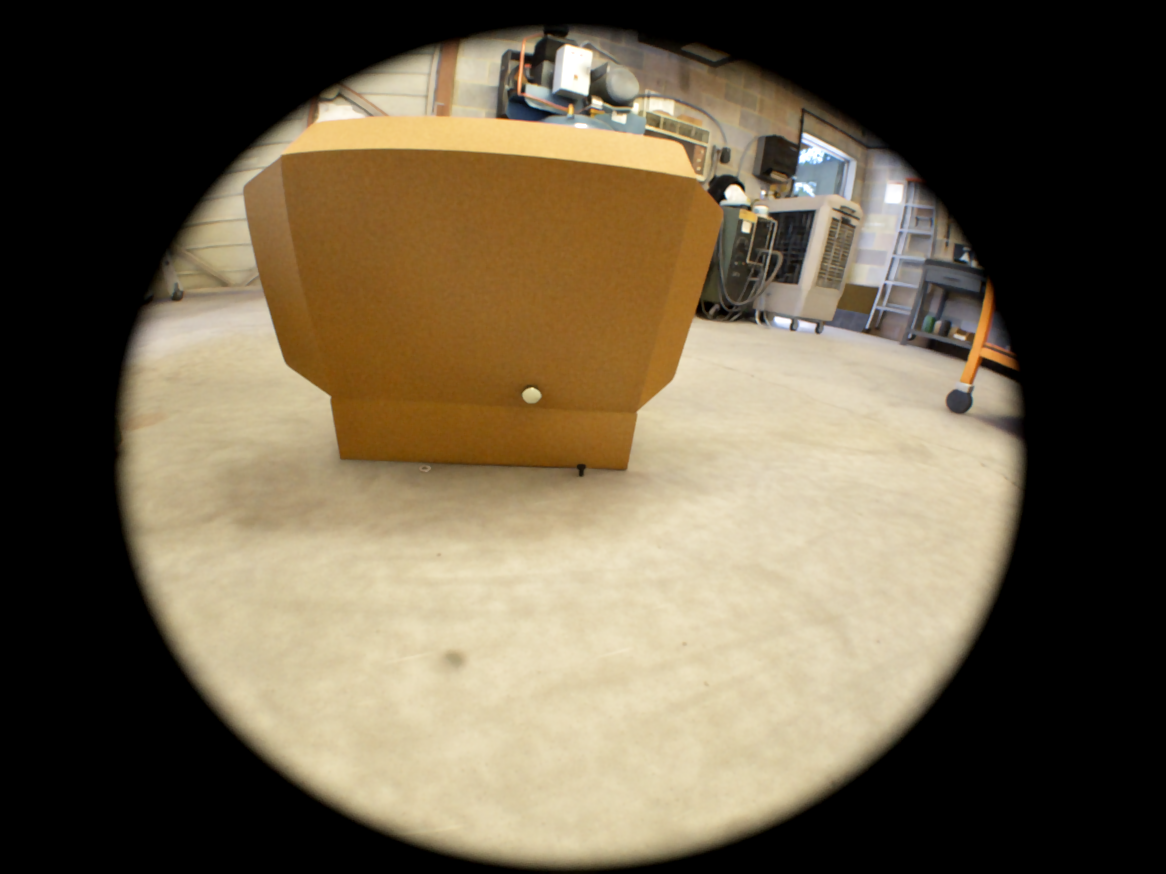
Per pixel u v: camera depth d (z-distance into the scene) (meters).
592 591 0.276
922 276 3.064
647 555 0.317
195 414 0.495
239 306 1.712
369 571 0.272
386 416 0.401
